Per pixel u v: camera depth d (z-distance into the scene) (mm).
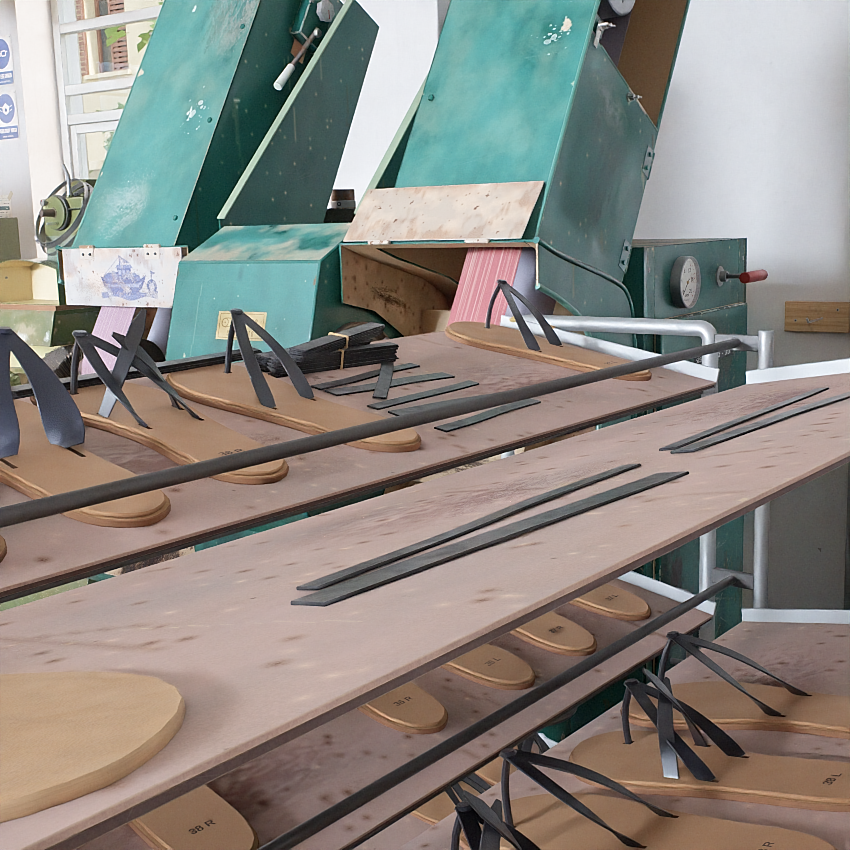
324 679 339
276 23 2340
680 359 1095
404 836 1230
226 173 2259
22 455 756
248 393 952
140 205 2264
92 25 4802
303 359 1030
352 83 2437
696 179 3257
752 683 1027
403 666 339
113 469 749
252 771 888
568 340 1311
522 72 1863
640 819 771
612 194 1921
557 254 1747
